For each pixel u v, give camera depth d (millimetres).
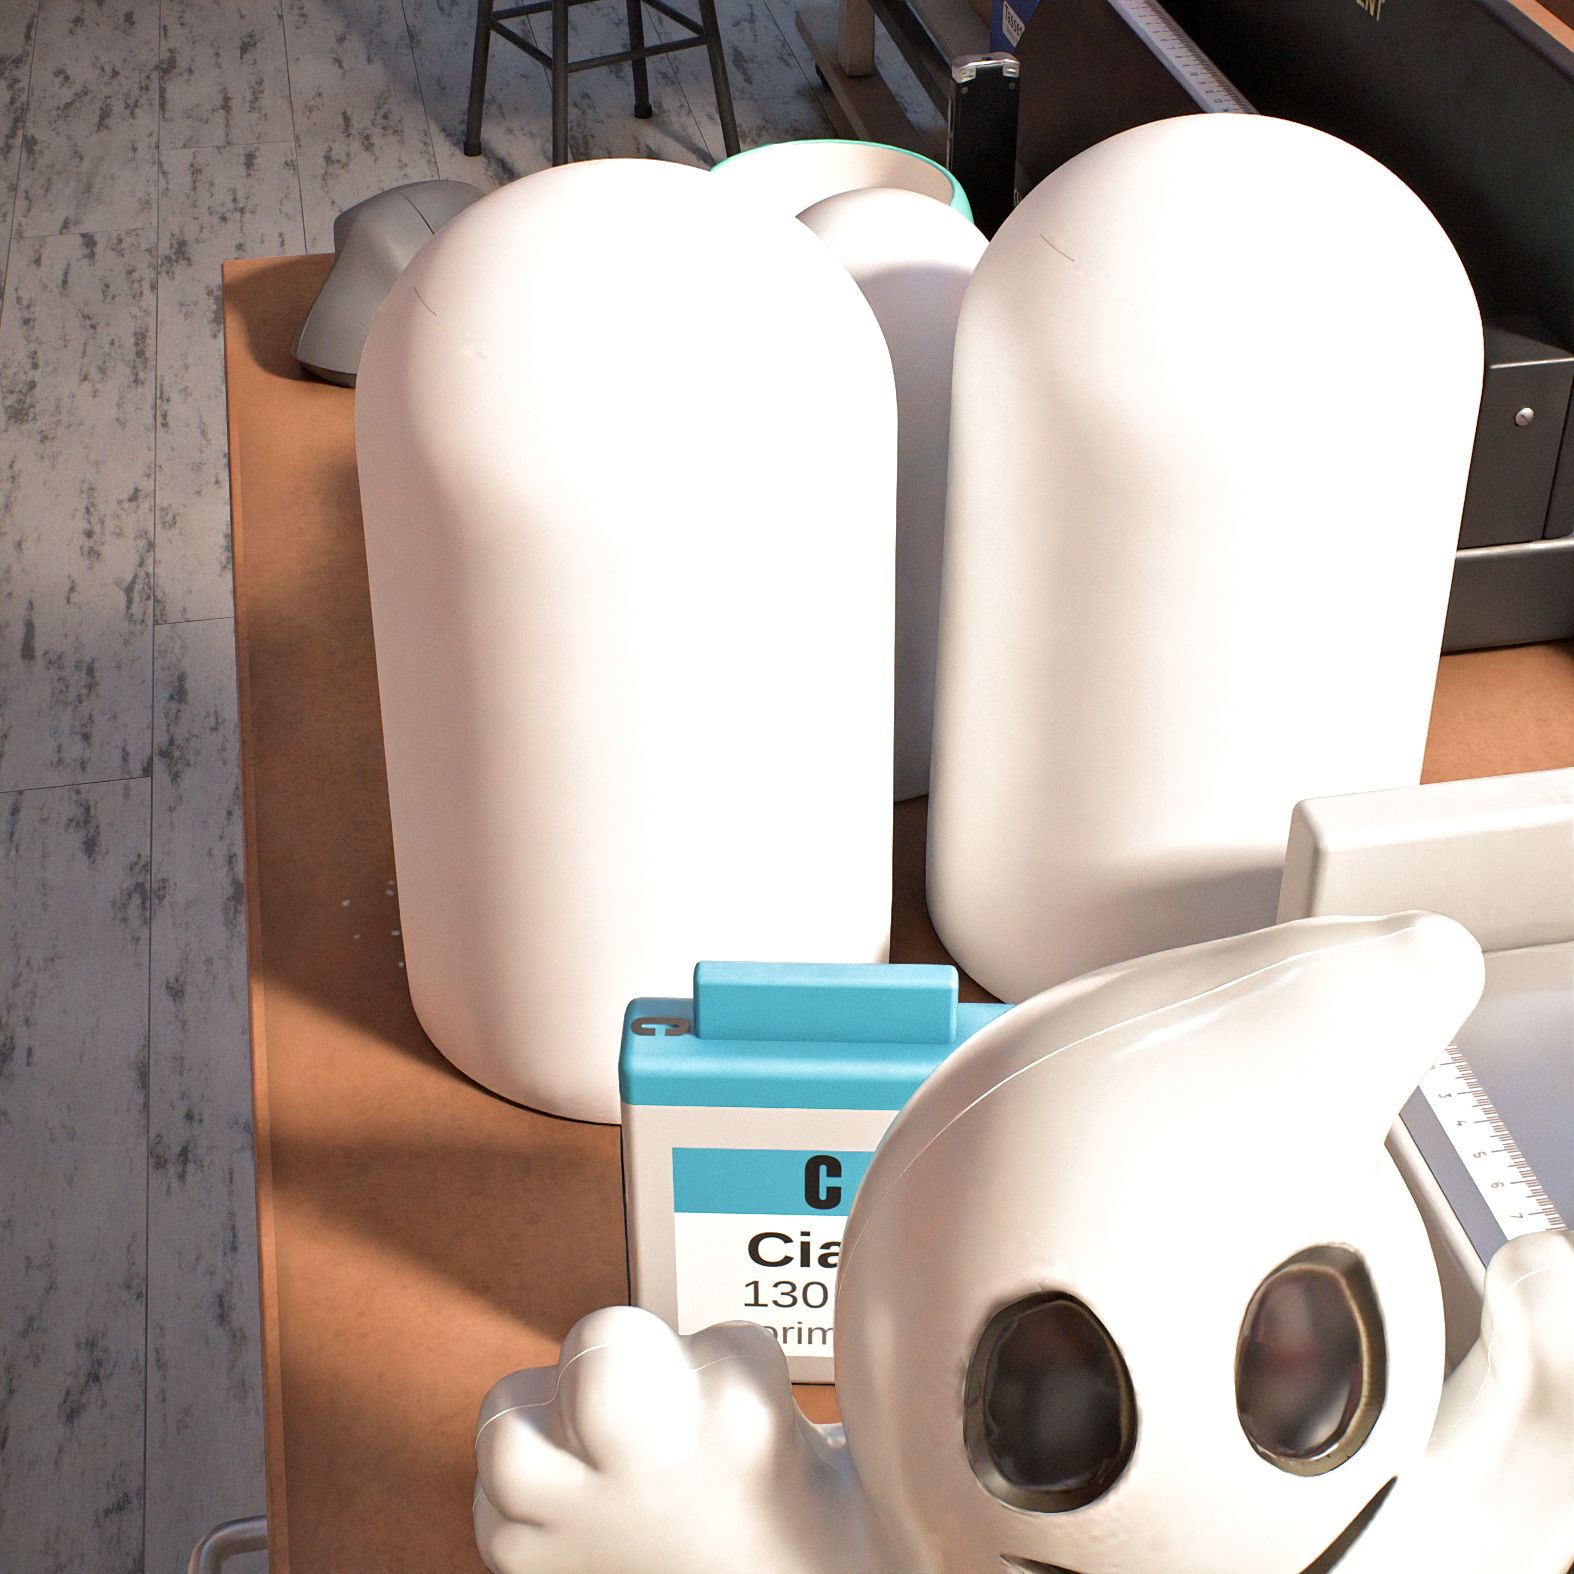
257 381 1091
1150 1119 376
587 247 614
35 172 3617
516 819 665
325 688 901
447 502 620
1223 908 713
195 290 3303
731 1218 609
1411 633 687
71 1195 1986
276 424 1060
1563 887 640
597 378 603
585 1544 425
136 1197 1984
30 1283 1912
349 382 1082
